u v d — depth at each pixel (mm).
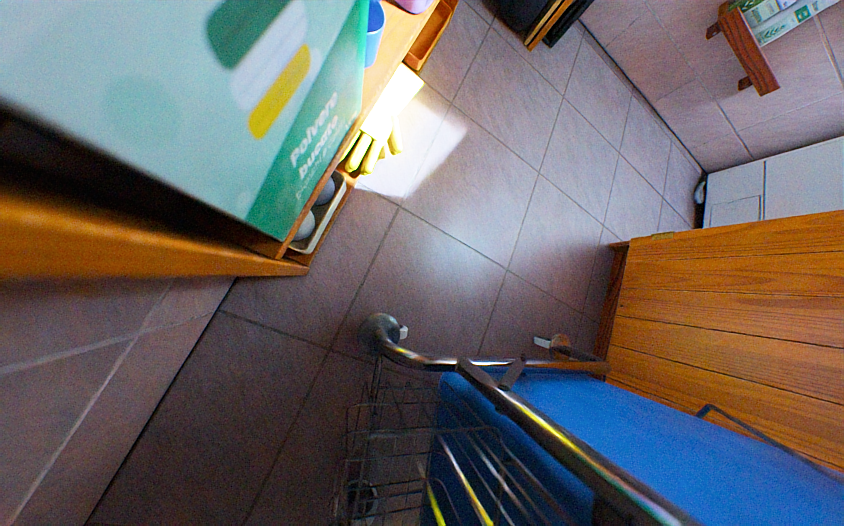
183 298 241
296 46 96
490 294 502
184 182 76
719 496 119
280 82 98
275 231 171
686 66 710
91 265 58
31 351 130
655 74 759
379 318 326
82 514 247
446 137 494
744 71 666
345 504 109
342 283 393
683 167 904
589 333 611
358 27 141
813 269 334
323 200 331
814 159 681
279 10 79
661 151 846
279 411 344
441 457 263
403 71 417
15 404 134
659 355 449
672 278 487
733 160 890
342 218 402
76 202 71
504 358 275
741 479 136
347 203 407
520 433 175
